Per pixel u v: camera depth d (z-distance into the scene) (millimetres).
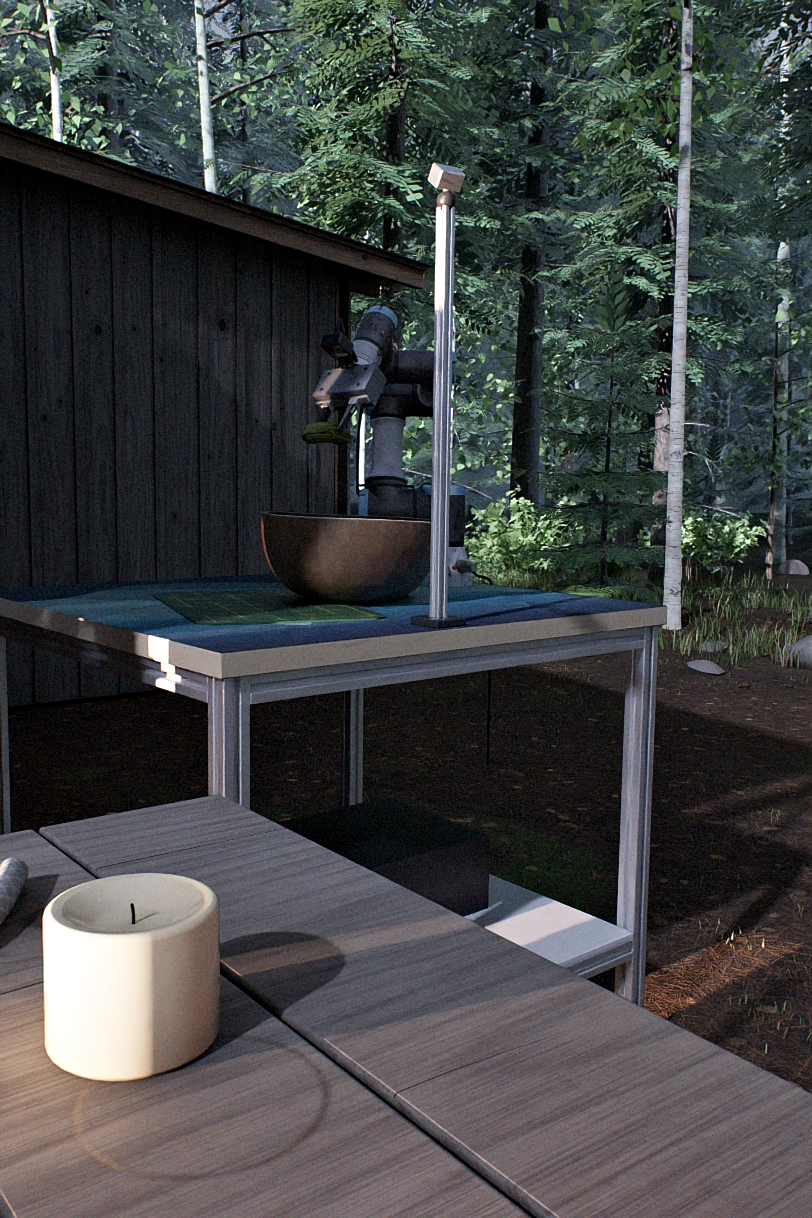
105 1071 428
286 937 565
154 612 1722
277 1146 390
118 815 765
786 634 8234
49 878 644
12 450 4671
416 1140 395
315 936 567
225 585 2169
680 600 8835
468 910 2024
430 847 1969
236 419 5304
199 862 673
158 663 1482
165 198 4726
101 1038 427
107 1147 389
